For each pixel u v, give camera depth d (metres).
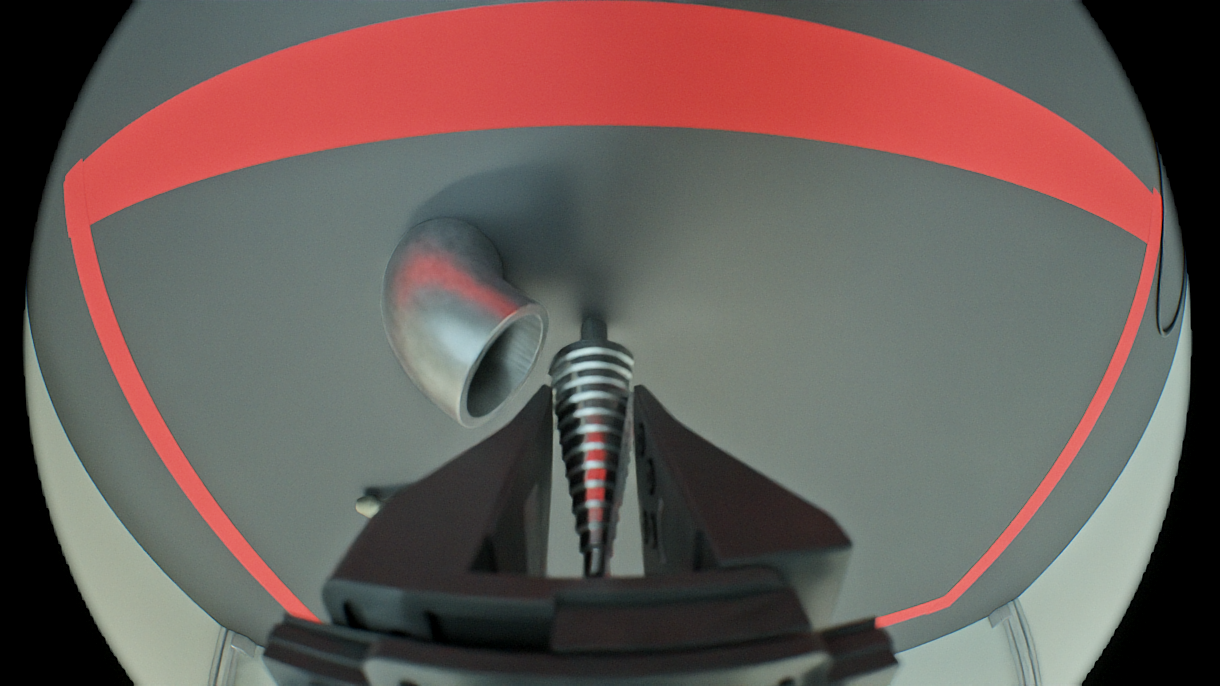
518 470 0.084
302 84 0.117
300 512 0.243
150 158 0.119
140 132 0.111
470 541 0.061
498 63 0.121
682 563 0.073
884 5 0.107
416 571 0.054
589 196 0.146
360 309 0.166
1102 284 0.163
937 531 0.281
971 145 0.131
